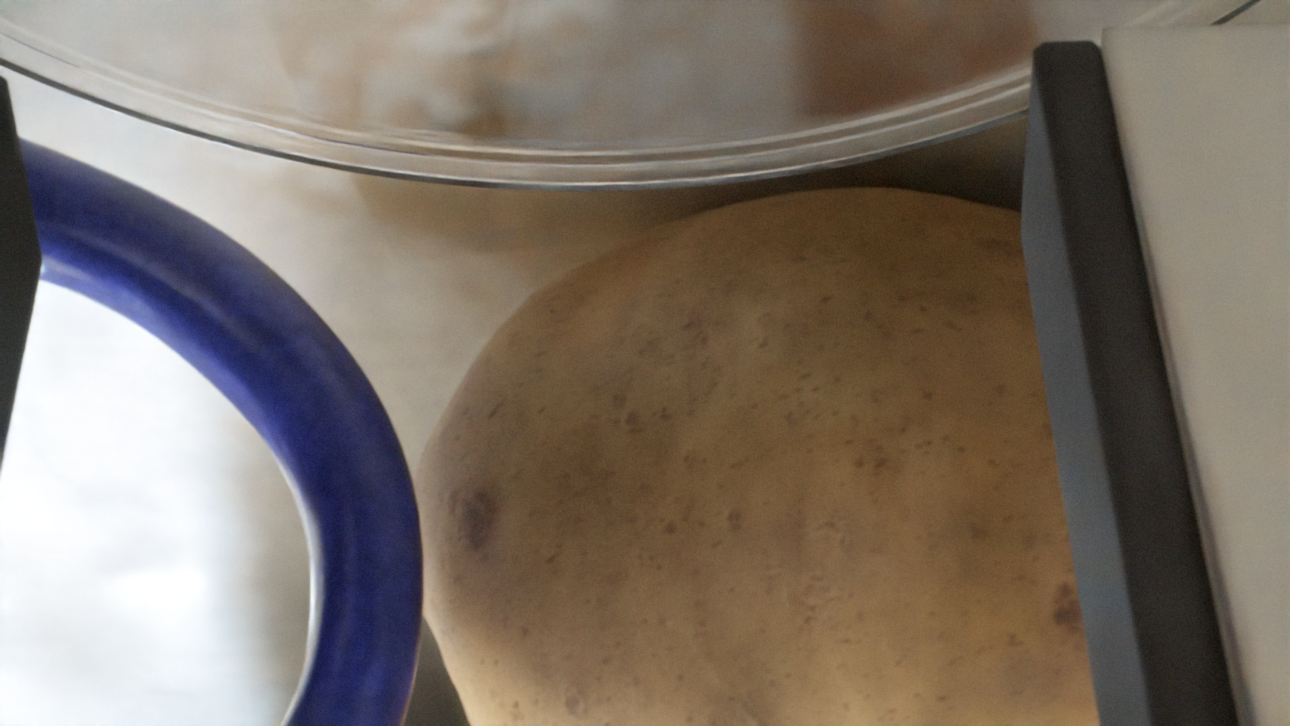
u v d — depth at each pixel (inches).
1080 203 3.44
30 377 14.71
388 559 11.29
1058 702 11.53
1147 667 2.94
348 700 10.92
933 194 12.78
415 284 14.02
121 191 11.91
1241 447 3.09
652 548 11.67
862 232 12.25
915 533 11.43
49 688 16.97
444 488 12.23
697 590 11.59
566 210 13.52
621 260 12.59
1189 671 2.93
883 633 11.42
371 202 13.58
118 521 15.64
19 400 14.86
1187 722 2.88
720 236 12.39
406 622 11.19
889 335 11.78
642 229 13.60
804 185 13.36
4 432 3.61
